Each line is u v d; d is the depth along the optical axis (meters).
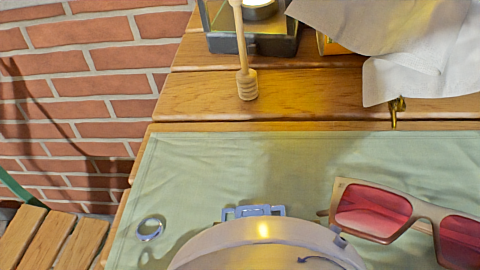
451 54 0.348
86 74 0.796
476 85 0.327
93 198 1.113
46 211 0.700
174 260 0.144
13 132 0.946
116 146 0.944
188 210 0.331
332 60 0.448
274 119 0.402
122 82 0.804
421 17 0.345
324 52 0.429
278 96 0.416
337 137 0.369
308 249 0.101
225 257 0.097
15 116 0.904
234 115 0.405
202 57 0.477
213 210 0.329
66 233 0.660
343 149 0.359
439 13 0.335
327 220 0.312
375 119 0.389
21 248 0.644
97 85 0.815
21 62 0.786
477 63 0.332
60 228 0.665
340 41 0.401
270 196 0.333
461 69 0.340
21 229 0.670
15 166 1.046
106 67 0.780
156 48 0.739
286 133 0.379
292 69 0.445
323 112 0.394
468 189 0.315
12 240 0.655
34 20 0.712
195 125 0.400
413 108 0.386
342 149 0.359
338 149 0.359
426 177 0.328
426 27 0.336
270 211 0.317
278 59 0.459
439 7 0.337
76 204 1.146
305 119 0.398
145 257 0.305
